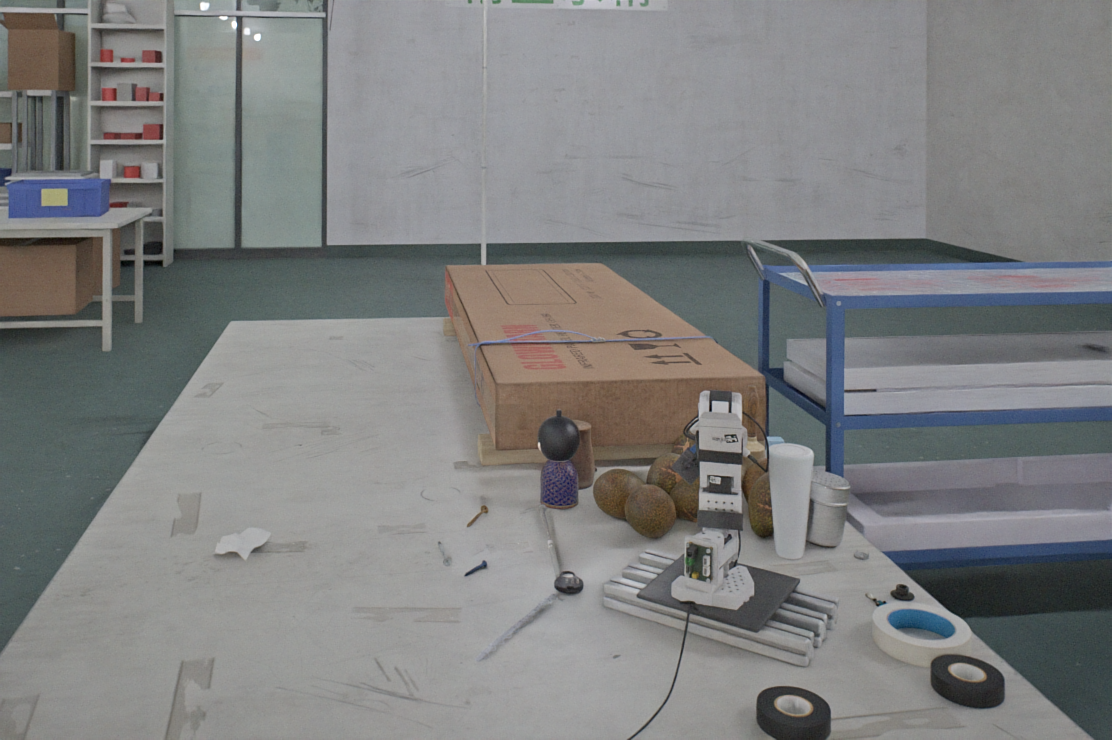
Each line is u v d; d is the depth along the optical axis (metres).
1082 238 7.953
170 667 1.200
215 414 2.190
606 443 1.866
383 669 1.198
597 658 1.225
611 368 1.950
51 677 1.178
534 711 1.116
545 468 1.697
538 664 1.211
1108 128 7.676
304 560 1.486
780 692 1.120
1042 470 3.221
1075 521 2.792
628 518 1.549
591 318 2.418
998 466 3.227
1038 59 8.494
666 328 2.309
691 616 1.283
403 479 1.812
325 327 3.064
